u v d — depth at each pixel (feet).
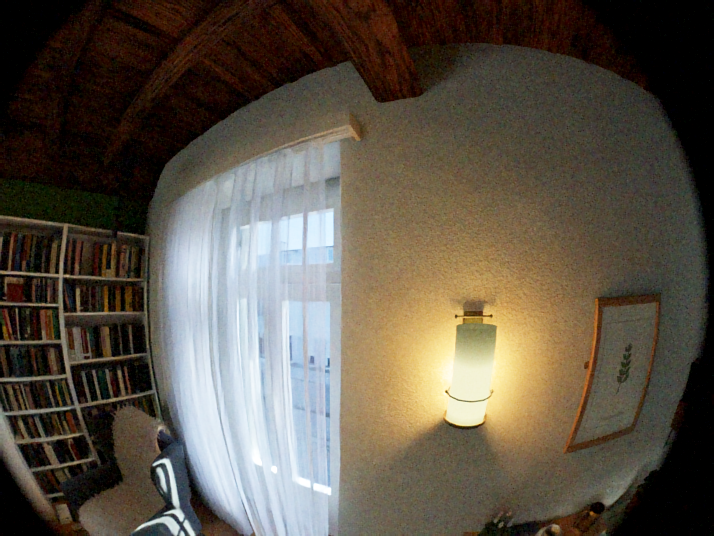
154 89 2.198
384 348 2.415
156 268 4.893
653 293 0.811
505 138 1.831
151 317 5.018
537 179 1.697
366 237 2.547
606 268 1.290
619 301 1.136
